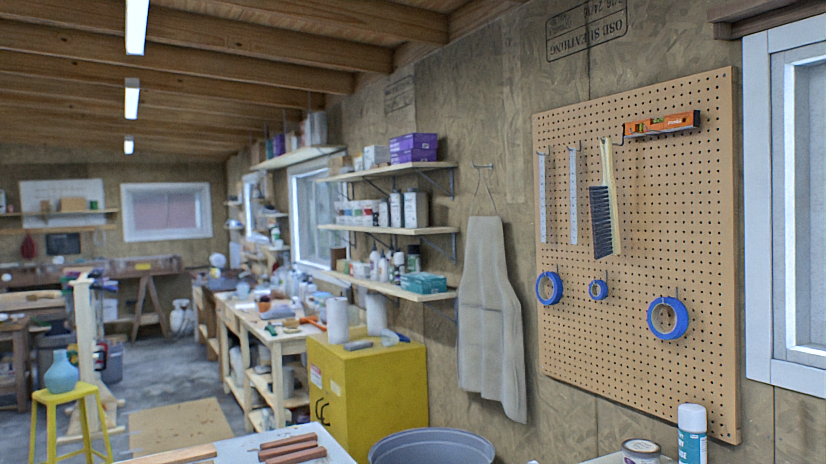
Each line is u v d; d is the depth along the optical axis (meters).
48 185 7.455
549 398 2.120
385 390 2.889
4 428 4.639
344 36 3.012
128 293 7.896
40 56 3.509
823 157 1.330
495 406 2.443
